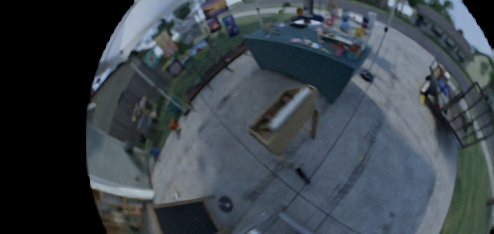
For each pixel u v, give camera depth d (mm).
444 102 1078
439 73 1161
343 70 995
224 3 941
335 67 1027
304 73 1424
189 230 640
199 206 979
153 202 1189
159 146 1697
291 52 1197
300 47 1060
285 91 940
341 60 944
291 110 599
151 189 1241
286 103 963
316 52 1006
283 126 624
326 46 1048
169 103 1651
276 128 590
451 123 894
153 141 1798
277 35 1239
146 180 1219
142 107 1333
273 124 551
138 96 1549
